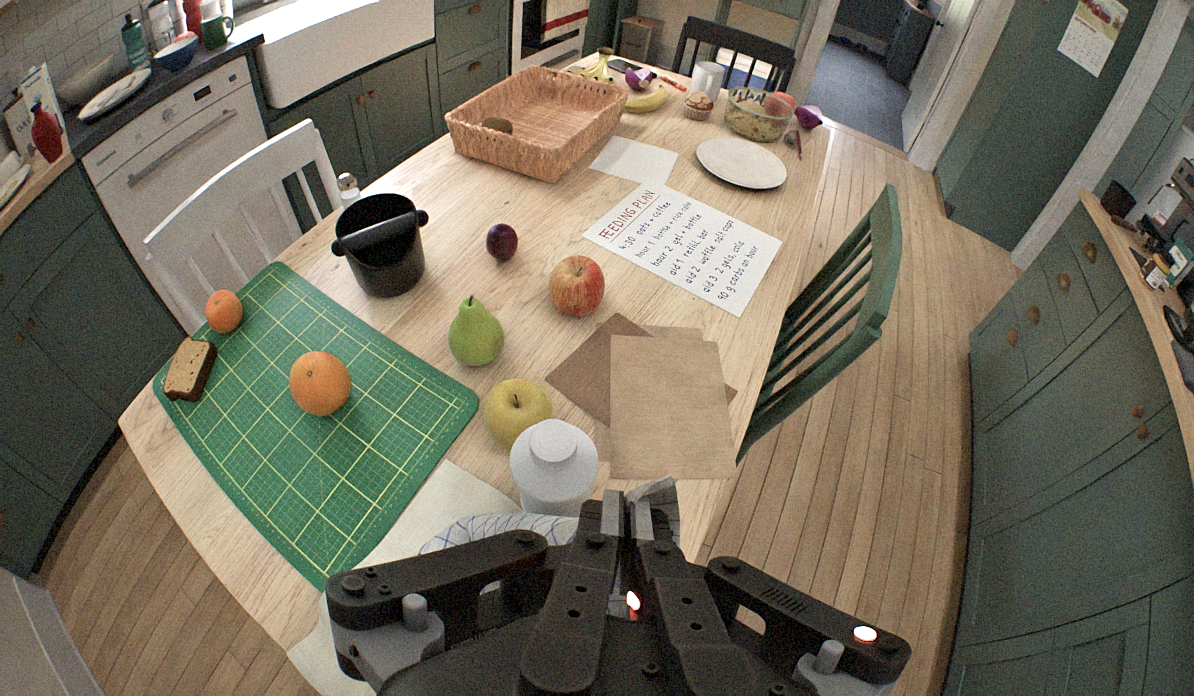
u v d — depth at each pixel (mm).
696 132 1044
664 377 578
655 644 74
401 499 414
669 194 851
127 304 789
